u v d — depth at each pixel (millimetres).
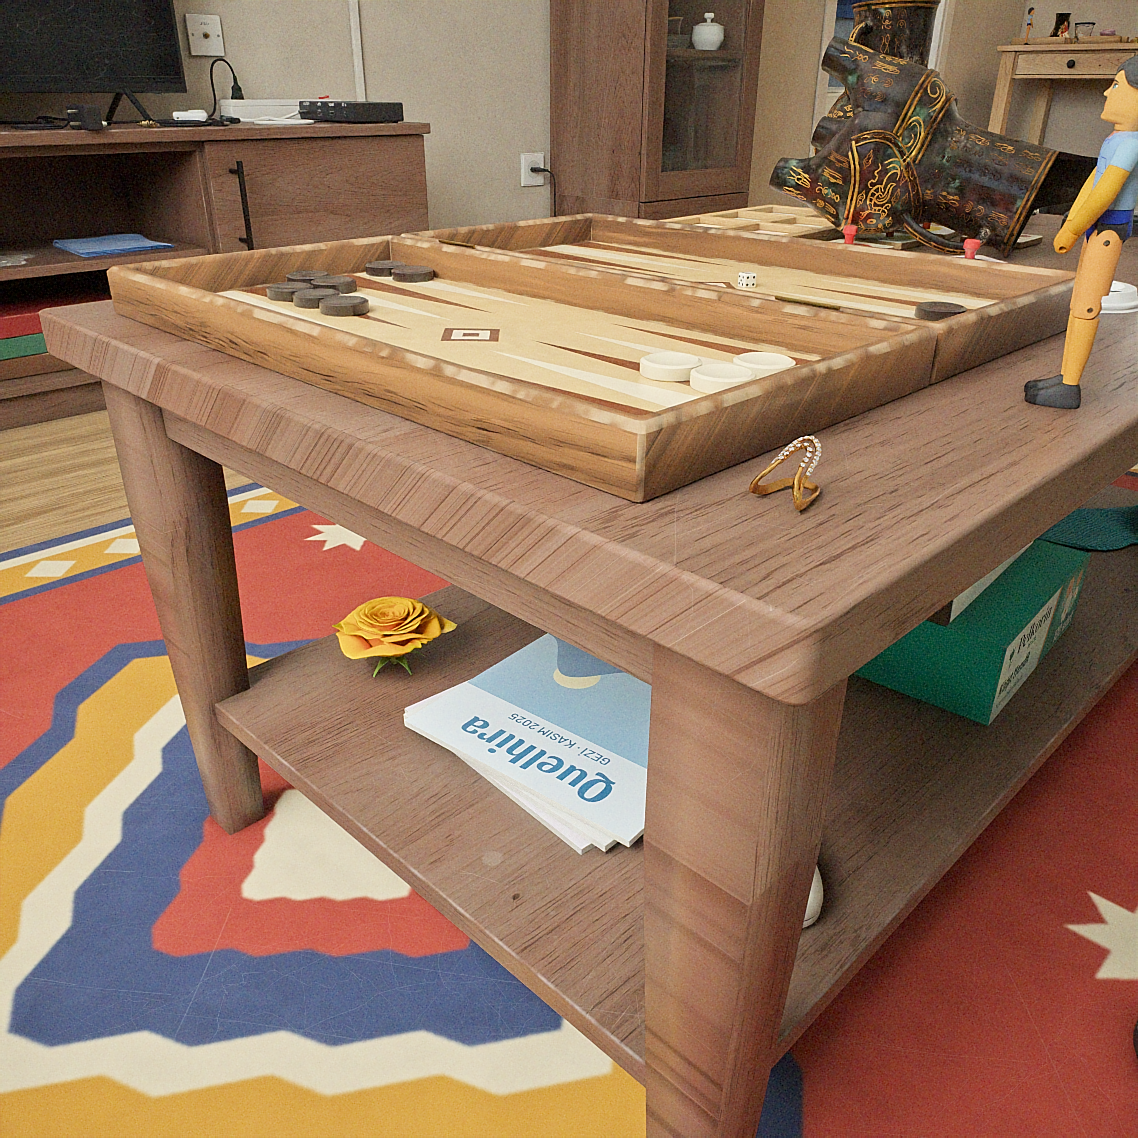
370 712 751
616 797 641
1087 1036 652
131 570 1262
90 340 589
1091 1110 604
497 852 615
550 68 2848
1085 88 4774
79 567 1269
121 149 1763
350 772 686
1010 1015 666
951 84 4570
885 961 706
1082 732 961
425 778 680
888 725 742
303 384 486
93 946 713
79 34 1860
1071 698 777
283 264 693
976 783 681
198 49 2152
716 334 561
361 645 782
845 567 305
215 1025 654
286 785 878
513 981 688
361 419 436
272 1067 626
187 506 684
